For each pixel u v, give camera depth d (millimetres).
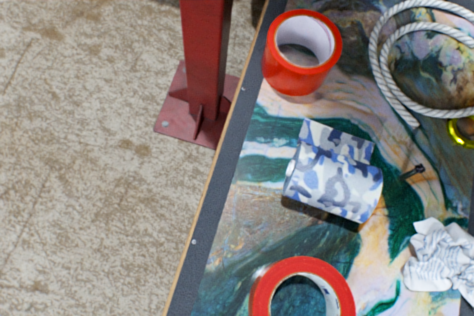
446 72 591
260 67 573
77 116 1399
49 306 1208
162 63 1485
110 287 1236
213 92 1198
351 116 558
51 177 1328
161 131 1391
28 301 1208
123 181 1340
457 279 483
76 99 1419
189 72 1122
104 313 1212
